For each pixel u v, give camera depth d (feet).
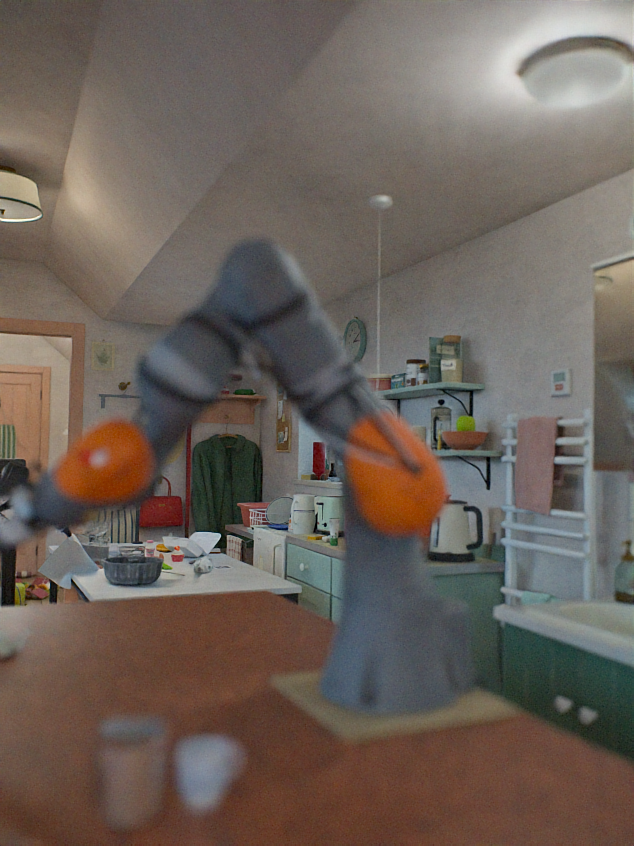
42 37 7.676
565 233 8.733
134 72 7.674
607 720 5.840
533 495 8.520
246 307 3.971
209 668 4.906
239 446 18.295
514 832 2.834
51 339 24.702
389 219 9.623
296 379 4.126
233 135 7.348
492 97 6.300
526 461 8.623
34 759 3.426
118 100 8.387
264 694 4.398
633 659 5.526
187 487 17.896
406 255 11.351
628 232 7.849
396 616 4.110
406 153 7.503
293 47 5.776
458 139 7.149
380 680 4.041
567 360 8.645
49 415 25.624
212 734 3.764
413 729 3.843
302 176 8.174
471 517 10.313
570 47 5.384
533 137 7.077
